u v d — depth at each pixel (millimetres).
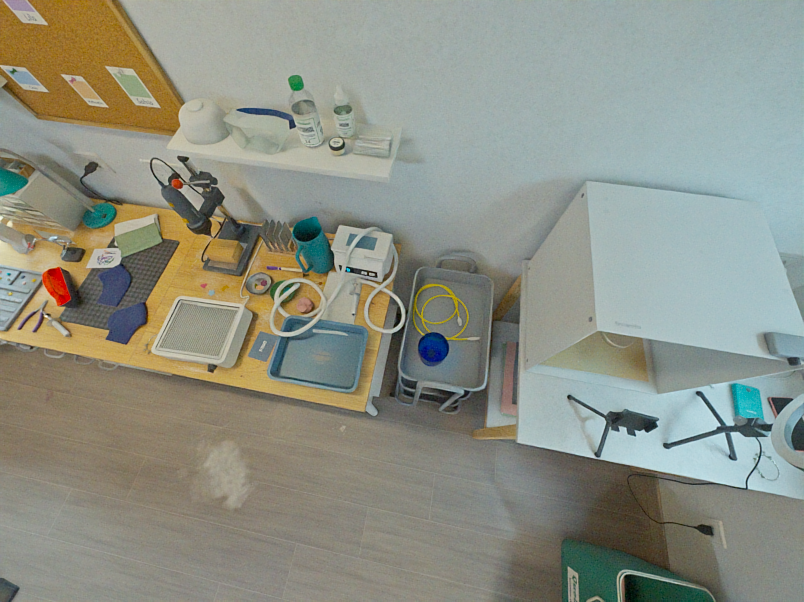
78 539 1449
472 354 1120
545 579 1362
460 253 1212
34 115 943
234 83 747
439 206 998
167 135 915
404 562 1394
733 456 856
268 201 1141
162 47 701
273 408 1672
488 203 946
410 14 563
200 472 1554
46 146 1093
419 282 1240
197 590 1366
